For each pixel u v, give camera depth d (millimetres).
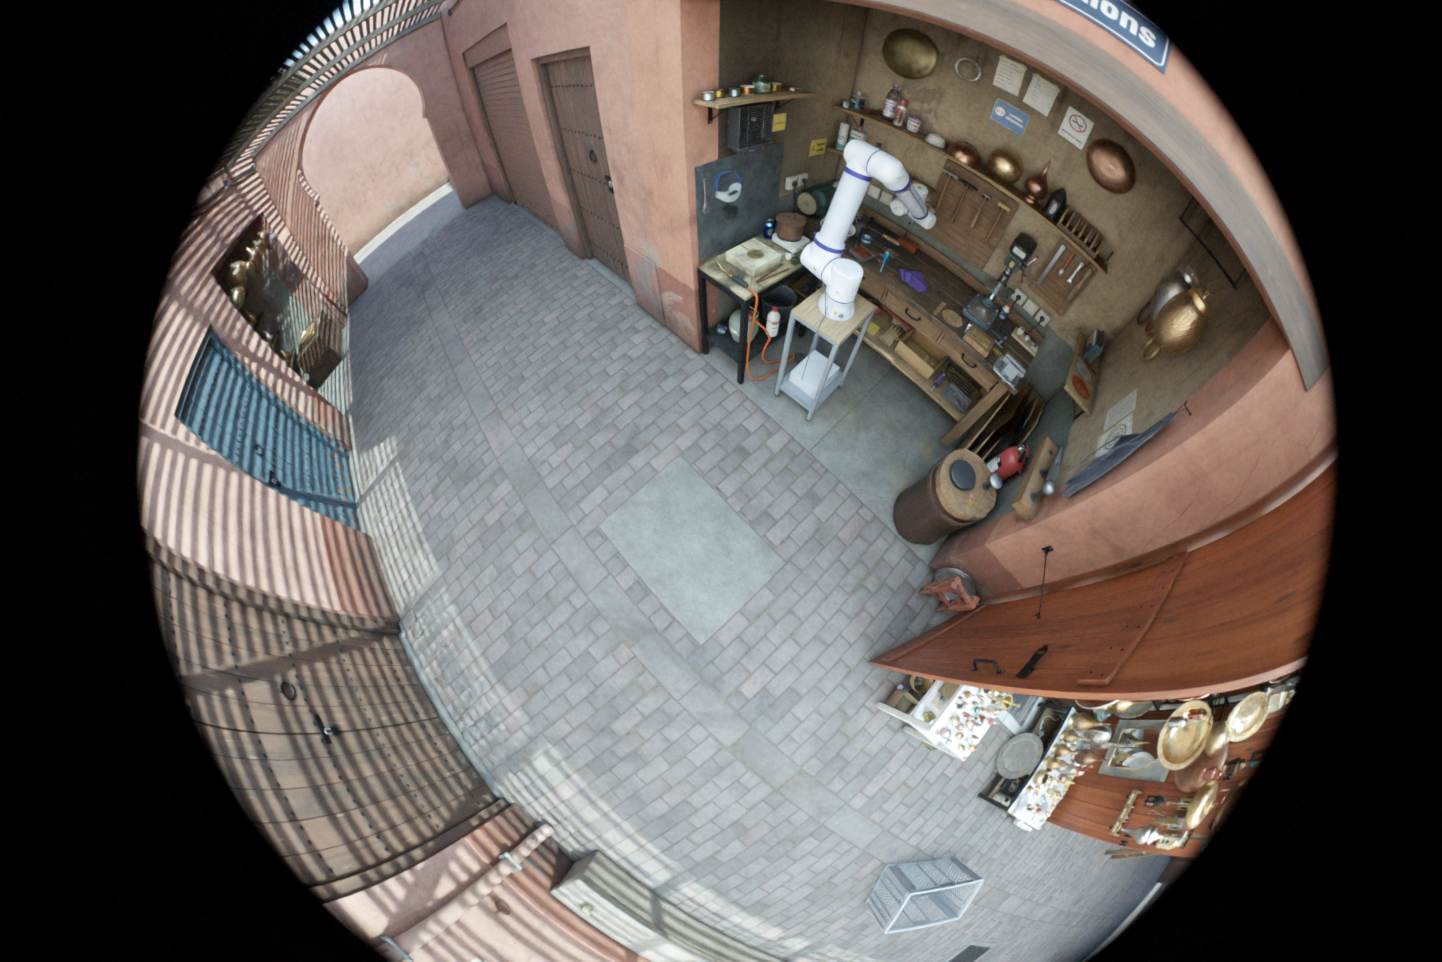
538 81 1461
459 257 3351
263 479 977
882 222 2160
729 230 1933
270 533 872
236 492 633
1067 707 1428
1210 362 427
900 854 1345
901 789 1570
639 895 1126
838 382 2491
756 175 1707
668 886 1261
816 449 2433
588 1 701
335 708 793
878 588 2092
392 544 2020
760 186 1798
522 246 3335
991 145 1213
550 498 2241
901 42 994
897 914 873
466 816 1049
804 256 1729
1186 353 582
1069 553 1122
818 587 2090
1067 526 1075
